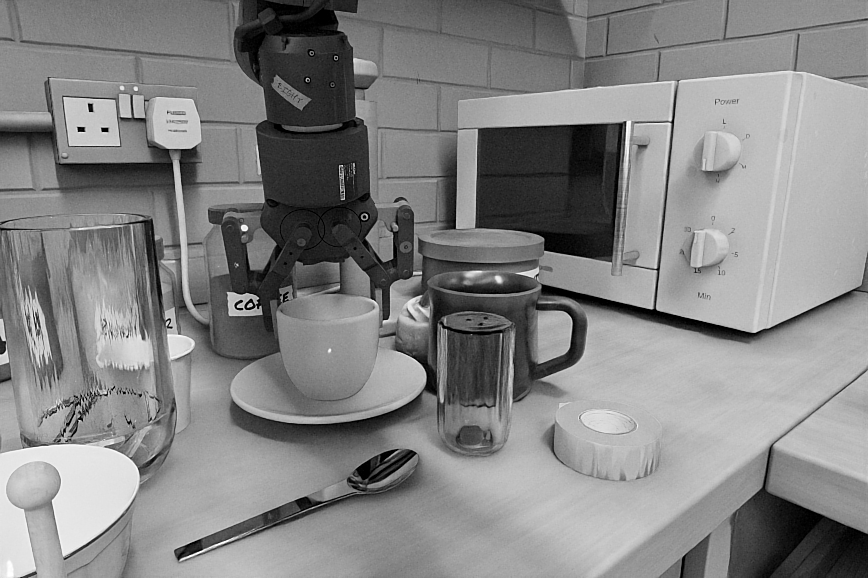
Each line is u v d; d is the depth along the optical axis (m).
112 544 0.215
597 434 0.352
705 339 0.606
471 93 0.971
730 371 0.517
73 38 0.608
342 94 0.362
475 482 0.341
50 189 0.620
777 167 0.541
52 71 0.602
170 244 0.709
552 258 0.766
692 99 0.593
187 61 0.683
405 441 0.389
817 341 0.601
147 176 0.679
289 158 0.363
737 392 0.472
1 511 0.253
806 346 0.585
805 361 0.543
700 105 0.587
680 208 0.619
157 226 0.696
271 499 0.323
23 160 0.600
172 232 0.708
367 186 0.401
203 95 0.702
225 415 0.425
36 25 0.586
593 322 0.664
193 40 0.683
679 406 0.445
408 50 0.876
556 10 1.065
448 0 0.906
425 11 0.883
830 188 0.639
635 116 0.645
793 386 0.484
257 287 0.429
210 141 0.717
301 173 0.366
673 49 1.000
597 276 0.715
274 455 0.370
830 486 0.363
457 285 0.493
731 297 0.590
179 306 0.712
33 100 0.596
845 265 0.727
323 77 0.349
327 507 0.316
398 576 0.265
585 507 0.318
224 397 0.456
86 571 0.205
